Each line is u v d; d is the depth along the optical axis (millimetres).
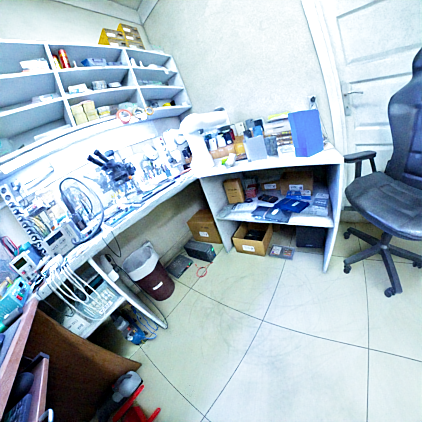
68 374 276
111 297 573
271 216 799
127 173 872
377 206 413
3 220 389
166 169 1225
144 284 893
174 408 349
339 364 311
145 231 1242
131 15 638
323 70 509
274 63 659
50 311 567
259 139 655
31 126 432
